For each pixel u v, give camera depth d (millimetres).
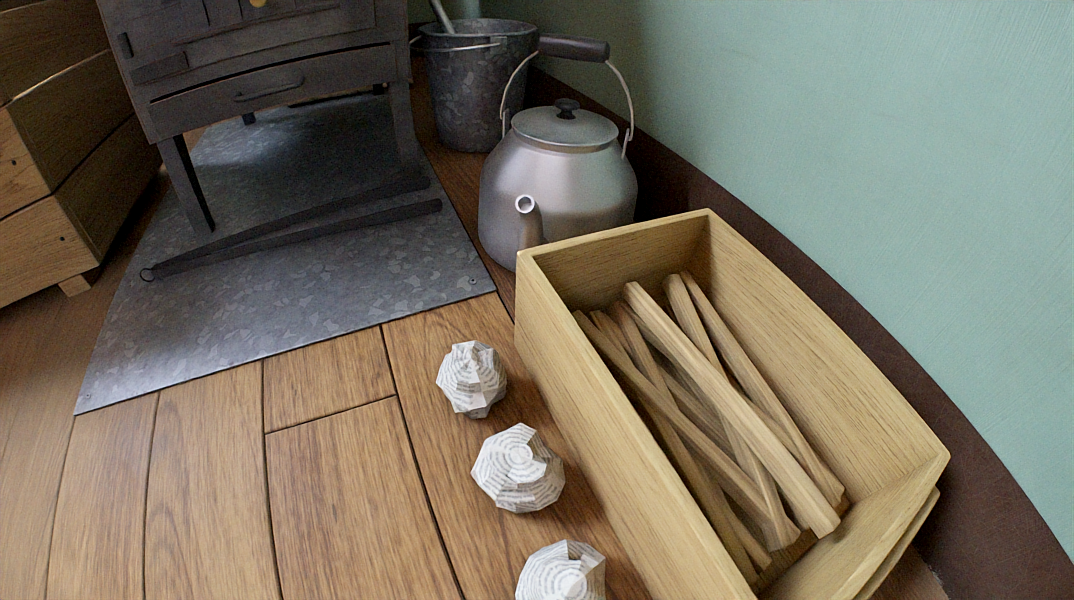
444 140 635
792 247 307
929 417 210
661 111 407
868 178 225
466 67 516
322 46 381
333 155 618
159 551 196
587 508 264
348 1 354
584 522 257
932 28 144
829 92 230
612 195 373
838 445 258
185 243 441
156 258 418
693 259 378
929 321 204
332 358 339
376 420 301
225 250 406
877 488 225
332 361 337
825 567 170
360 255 436
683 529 165
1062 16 72
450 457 285
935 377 204
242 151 645
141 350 315
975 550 168
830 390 260
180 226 469
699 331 306
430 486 268
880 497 205
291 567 214
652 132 433
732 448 256
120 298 362
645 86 416
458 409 299
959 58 137
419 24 1074
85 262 348
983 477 168
